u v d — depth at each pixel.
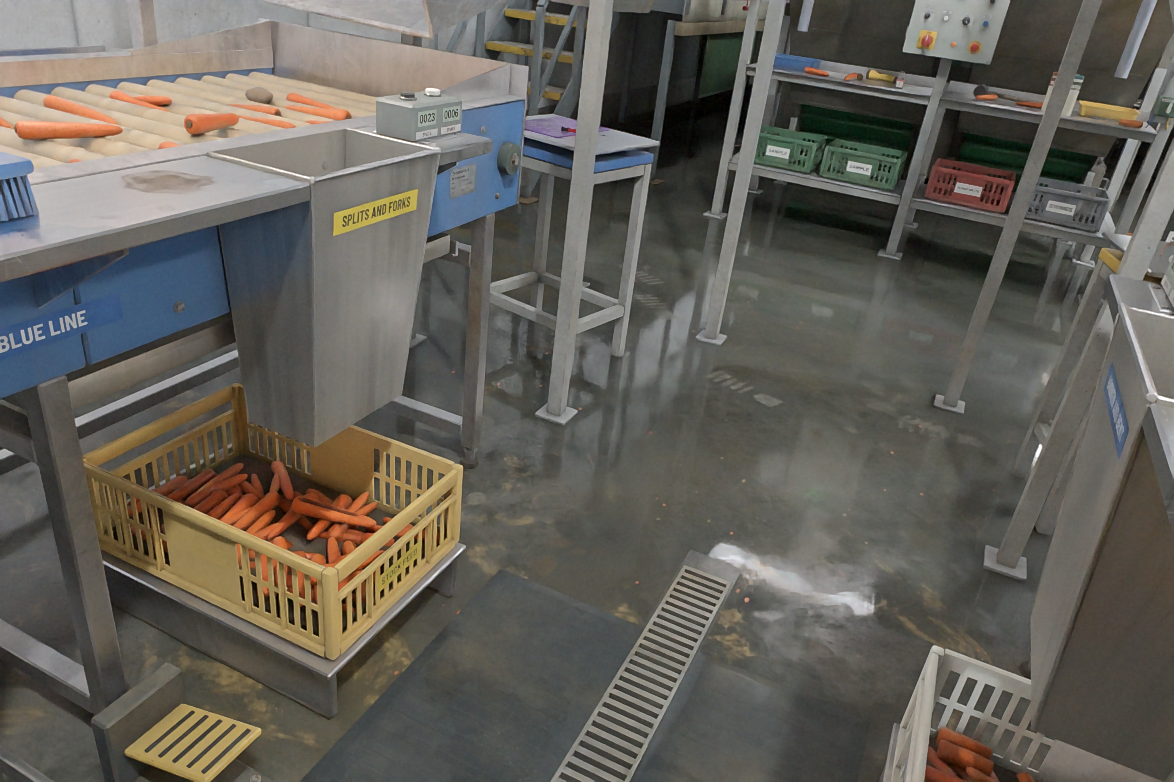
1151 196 1.720
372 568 1.477
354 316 1.332
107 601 1.269
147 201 0.975
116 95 1.706
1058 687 0.966
